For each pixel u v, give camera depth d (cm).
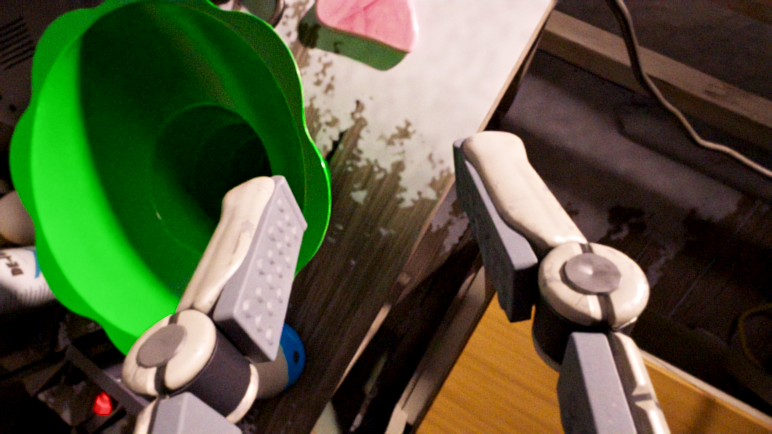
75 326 34.8
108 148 17.2
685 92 59.1
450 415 46.2
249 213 6.7
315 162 12.2
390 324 109.8
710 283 86.6
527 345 42.7
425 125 23.9
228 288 5.5
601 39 61.2
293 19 25.6
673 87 59.5
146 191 18.0
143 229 17.8
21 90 28.1
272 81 12.8
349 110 25.2
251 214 6.7
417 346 108.2
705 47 66.2
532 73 92.0
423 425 47.3
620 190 89.6
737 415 37.8
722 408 38.1
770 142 60.5
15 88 28.2
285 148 14.6
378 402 113.6
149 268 17.3
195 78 15.9
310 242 12.5
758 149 77.8
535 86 92.2
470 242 100.8
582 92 89.5
